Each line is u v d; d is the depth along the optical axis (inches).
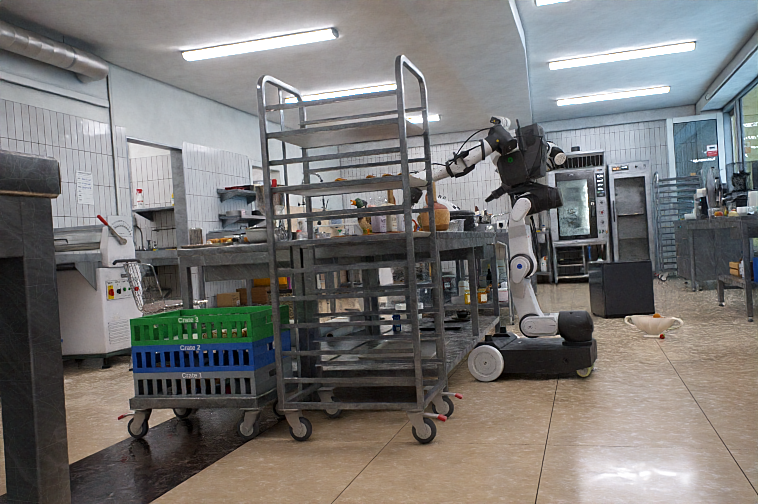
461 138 483.51
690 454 95.55
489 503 82.28
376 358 142.37
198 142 323.94
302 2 214.60
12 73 220.85
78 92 248.85
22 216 25.05
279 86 120.83
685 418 113.50
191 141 318.19
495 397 136.79
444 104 386.17
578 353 148.80
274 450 110.33
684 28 272.07
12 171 24.40
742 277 239.04
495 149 151.09
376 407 109.32
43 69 233.55
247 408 116.40
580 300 324.00
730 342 183.34
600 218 425.86
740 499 79.18
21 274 25.04
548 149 168.01
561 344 155.26
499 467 94.90
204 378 119.29
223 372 118.18
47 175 25.95
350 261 200.35
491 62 274.29
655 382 141.24
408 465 98.28
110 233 214.60
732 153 419.47
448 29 228.22
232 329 122.89
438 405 122.72
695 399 125.50
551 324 153.47
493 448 103.63
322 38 243.47
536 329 154.82
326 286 404.07
